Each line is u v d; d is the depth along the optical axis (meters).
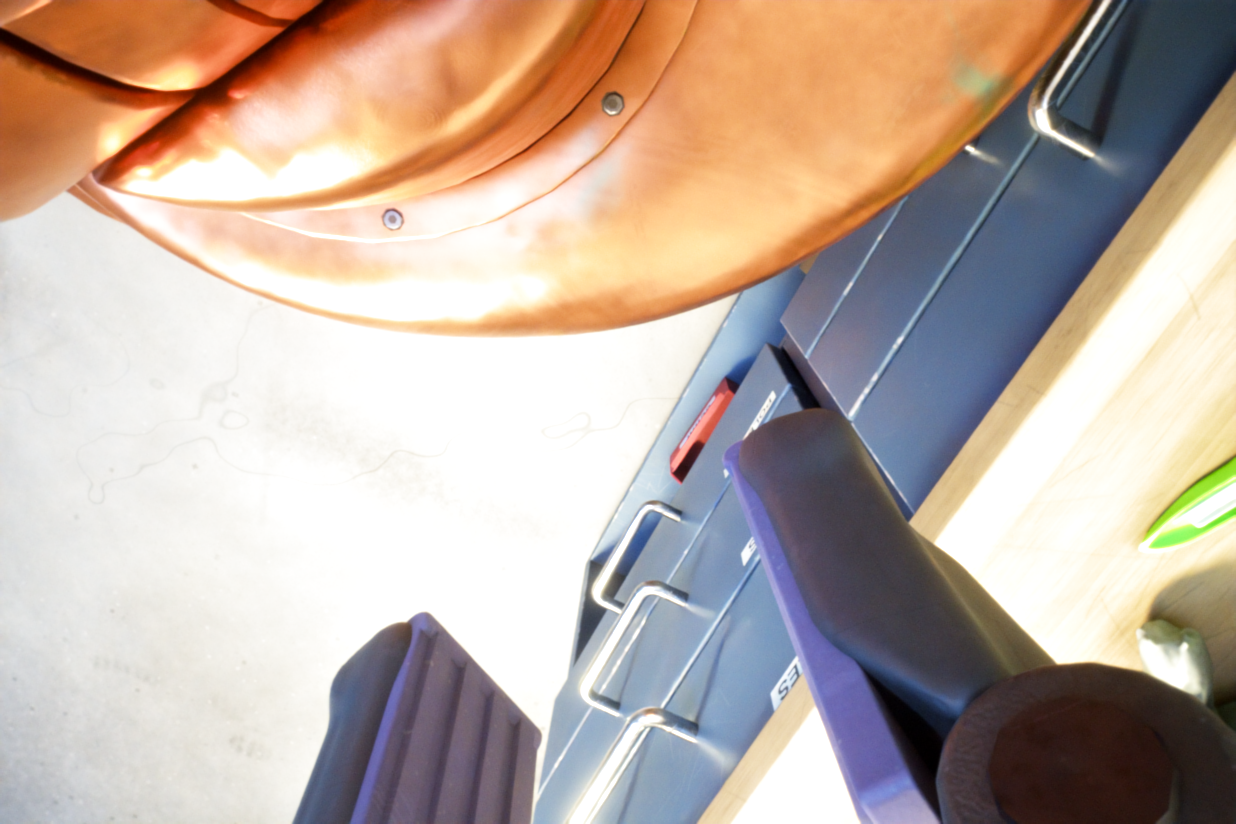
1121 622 0.335
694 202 0.214
